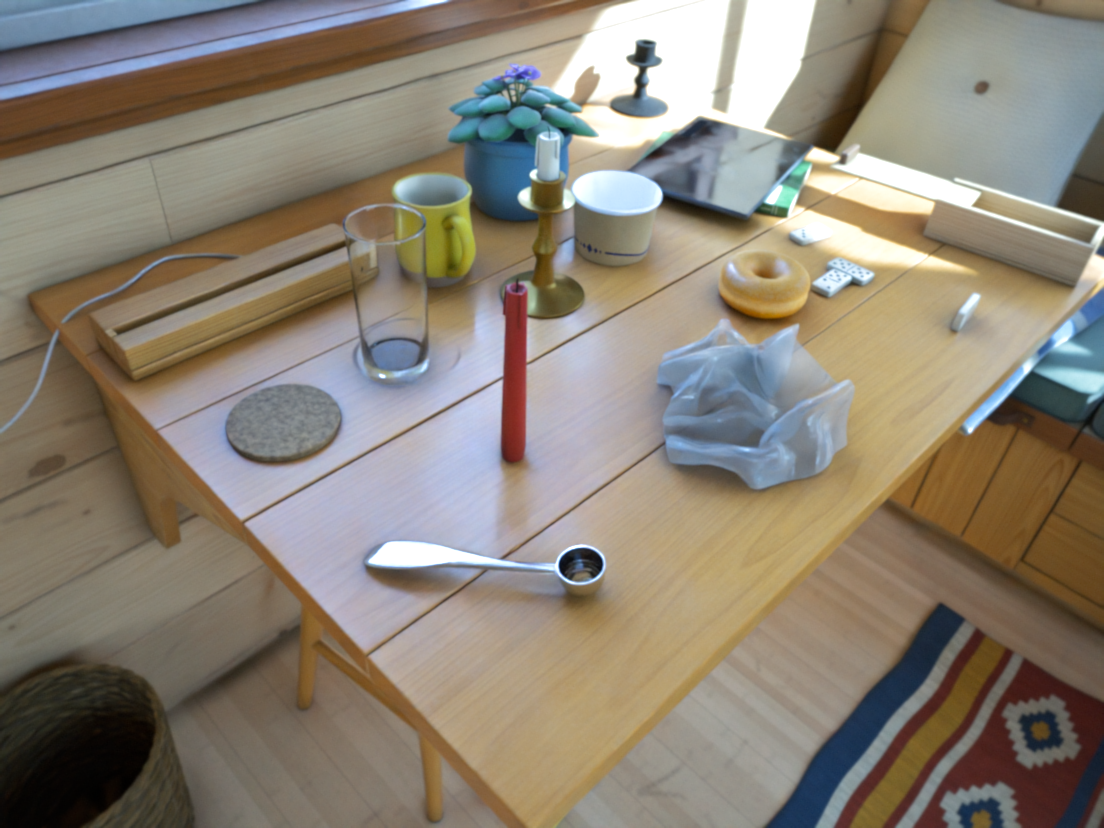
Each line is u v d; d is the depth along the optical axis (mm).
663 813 1259
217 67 865
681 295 929
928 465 1578
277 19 947
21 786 1133
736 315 905
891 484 729
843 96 1934
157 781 1035
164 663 1287
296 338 841
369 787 1269
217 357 813
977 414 1355
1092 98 1580
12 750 1105
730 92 1607
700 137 1196
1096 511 1388
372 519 668
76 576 1097
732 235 1034
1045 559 1490
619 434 756
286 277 856
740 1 1492
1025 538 1500
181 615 1265
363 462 715
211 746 1306
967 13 1712
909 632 1519
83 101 793
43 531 1031
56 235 874
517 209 1017
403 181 897
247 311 828
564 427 759
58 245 880
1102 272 1007
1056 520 1444
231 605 1329
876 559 1643
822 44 1758
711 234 1034
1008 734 1374
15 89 768
